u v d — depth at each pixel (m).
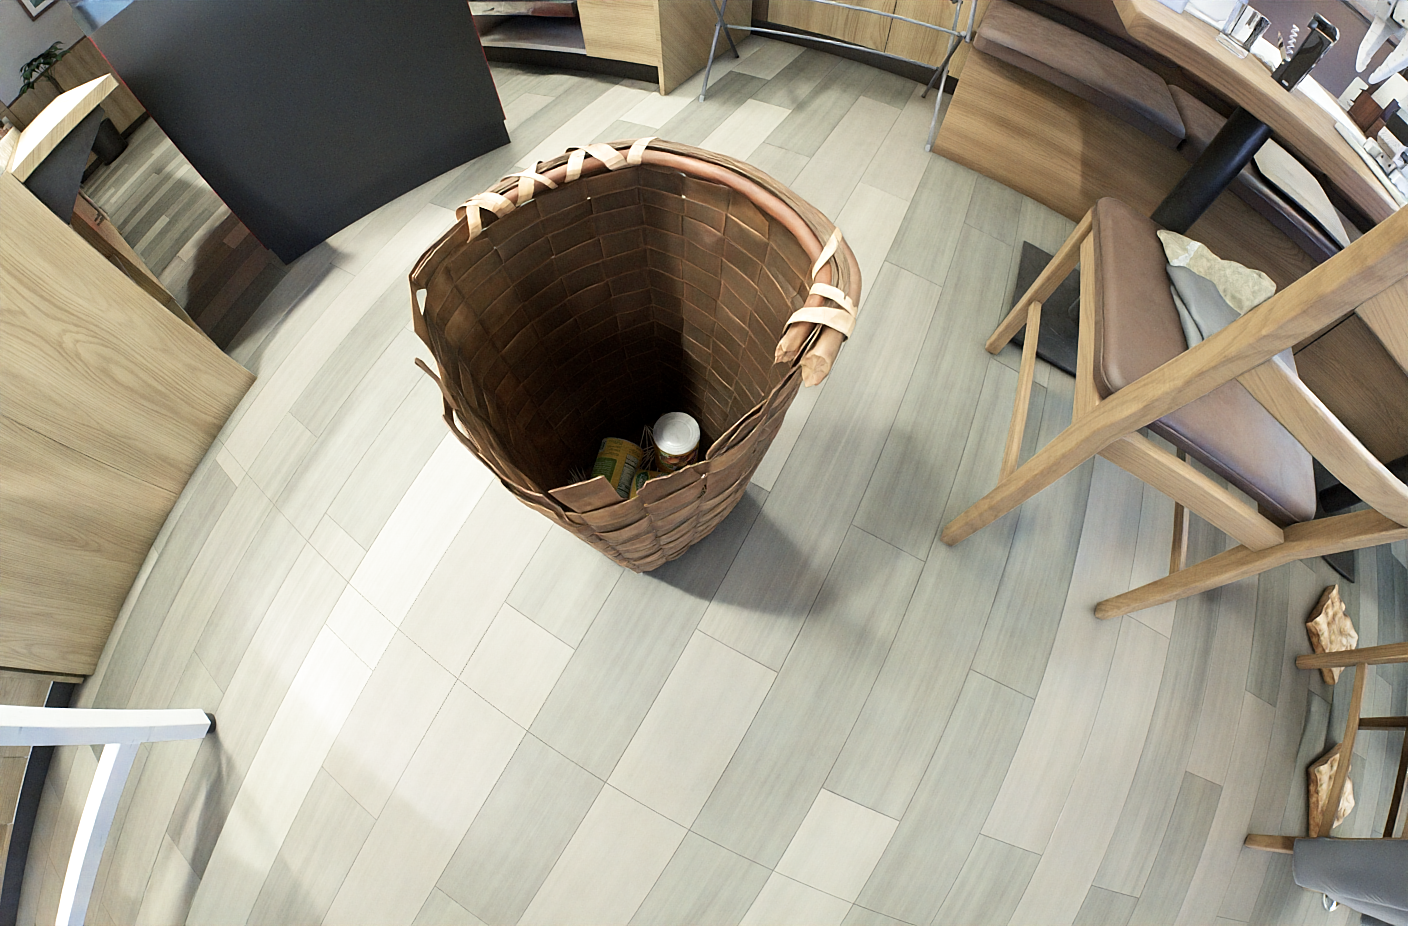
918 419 0.885
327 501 0.844
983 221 1.105
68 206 0.408
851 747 0.674
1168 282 0.468
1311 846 0.327
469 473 0.861
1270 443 0.379
